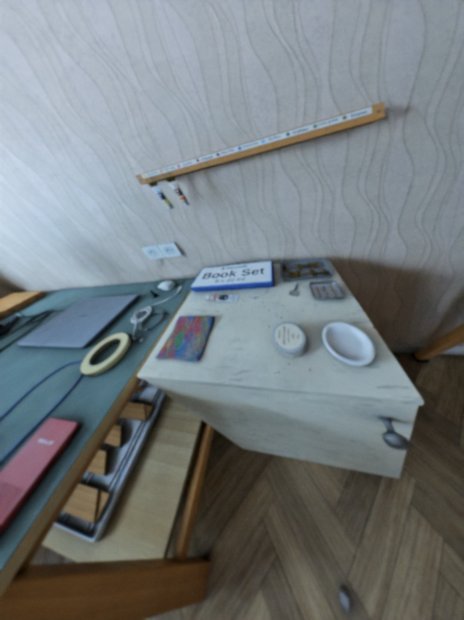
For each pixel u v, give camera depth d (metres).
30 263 0.868
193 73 0.380
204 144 0.453
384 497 0.468
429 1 0.285
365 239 0.526
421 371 0.698
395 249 0.528
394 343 0.768
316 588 0.387
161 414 0.638
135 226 0.636
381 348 0.278
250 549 0.443
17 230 0.749
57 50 0.394
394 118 0.369
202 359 0.331
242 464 0.578
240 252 0.626
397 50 0.318
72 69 0.409
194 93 0.398
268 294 0.462
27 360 0.477
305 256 0.592
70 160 0.535
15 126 0.504
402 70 0.330
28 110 0.475
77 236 0.712
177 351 0.355
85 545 0.420
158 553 0.390
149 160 0.497
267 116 0.400
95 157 0.517
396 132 0.380
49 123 0.485
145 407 0.656
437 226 0.473
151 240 0.661
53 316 0.670
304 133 0.371
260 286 0.491
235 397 0.315
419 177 0.419
